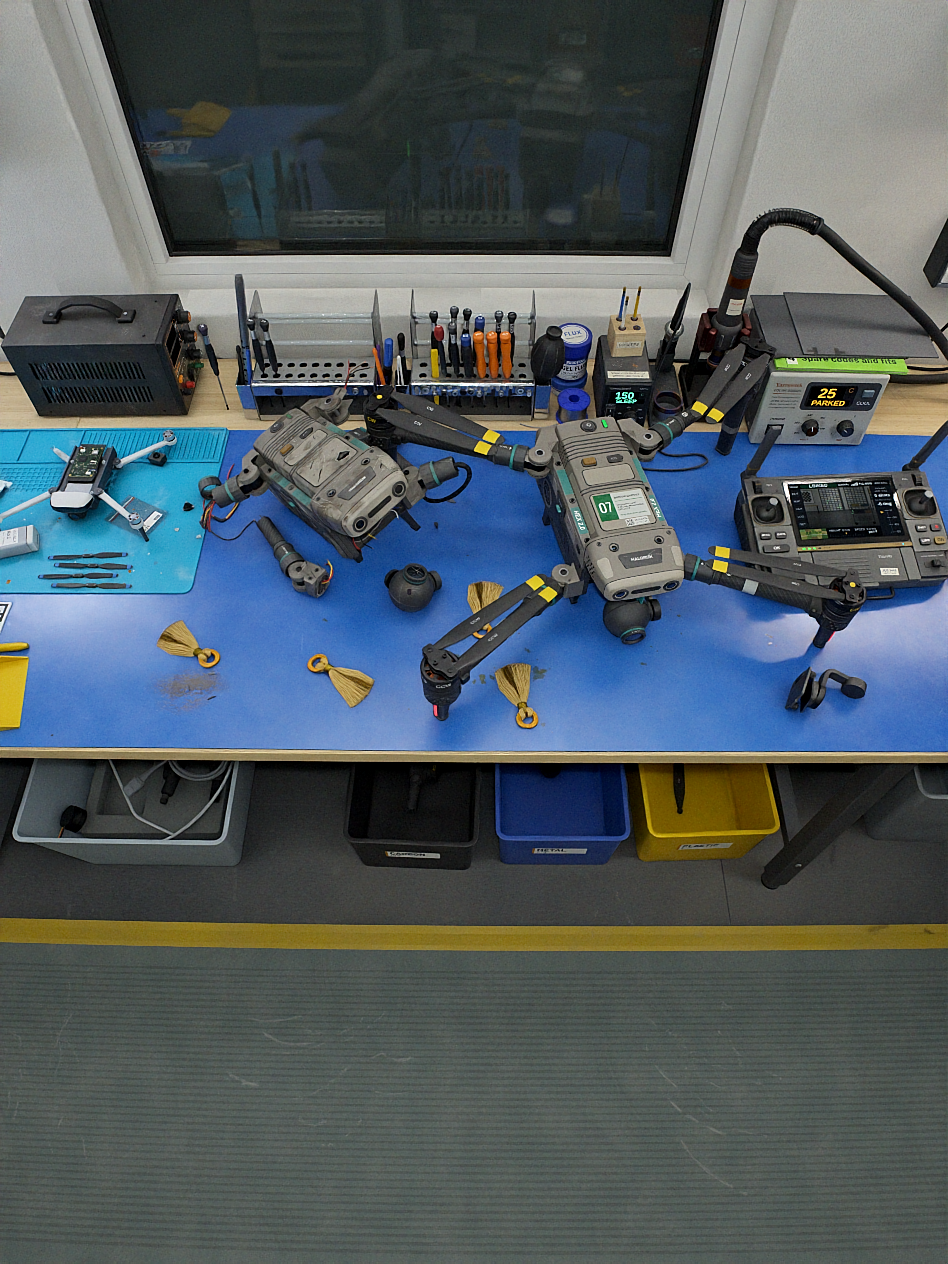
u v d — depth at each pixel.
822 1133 1.488
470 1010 1.608
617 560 1.031
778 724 1.102
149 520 1.291
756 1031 1.585
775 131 1.170
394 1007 1.611
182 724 1.103
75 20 1.116
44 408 1.408
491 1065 1.555
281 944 1.676
